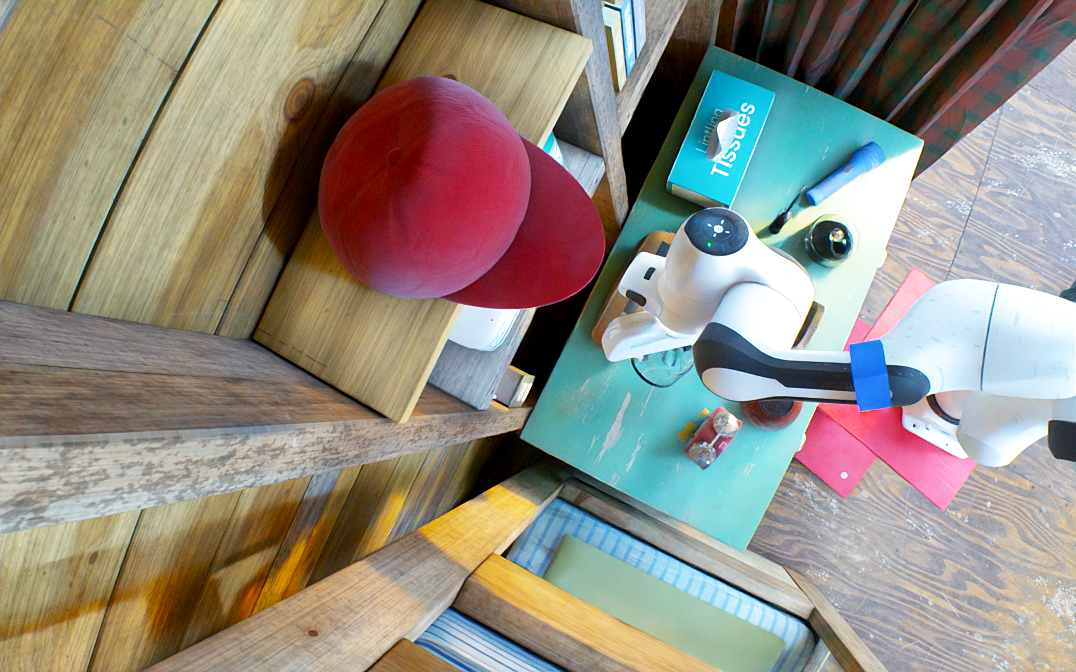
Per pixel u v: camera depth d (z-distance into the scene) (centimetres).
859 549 187.3
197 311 50.8
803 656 142.5
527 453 205.8
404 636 55.2
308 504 89.1
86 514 25.7
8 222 31.4
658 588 150.6
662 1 87.3
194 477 32.7
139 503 29.0
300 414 44.3
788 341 72.8
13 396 23.4
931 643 179.0
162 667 35.1
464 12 57.9
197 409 34.5
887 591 184.0
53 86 30.4
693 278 75.8
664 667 73.2
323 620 50.5
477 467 188.8
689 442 112.7
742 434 116.9
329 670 44.2
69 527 45.8
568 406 123.5
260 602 87.8
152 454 28.6
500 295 53.1
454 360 88.1
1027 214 185.0
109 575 52.9
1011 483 178.9
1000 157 188.3
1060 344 51.4
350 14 50.9
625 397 121.7
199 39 38.8
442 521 89.8
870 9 95.9
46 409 24.2
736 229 72.8
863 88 119.8
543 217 52.2
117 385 31.3
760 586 152.0
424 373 55.5
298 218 58.1
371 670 46.8
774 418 110.9
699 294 77.7
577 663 70.7
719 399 118.3
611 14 70.6
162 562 60.4
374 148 48.3
